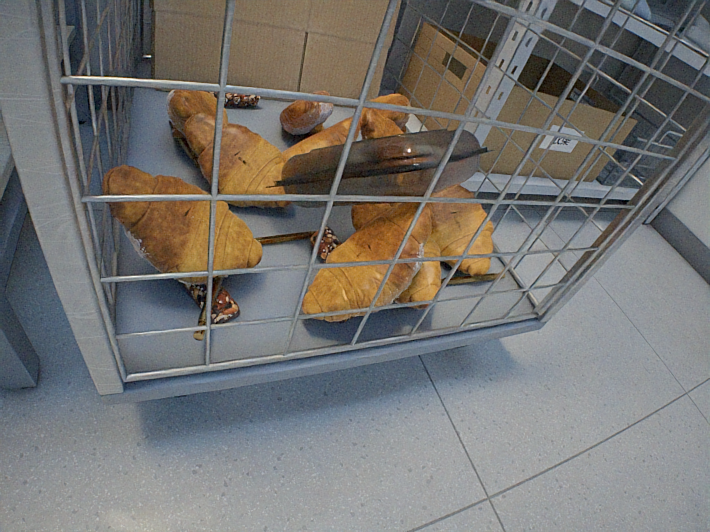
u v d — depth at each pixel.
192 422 0.466
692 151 0.352
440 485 0.494
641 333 0.849
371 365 0.597
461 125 0.246
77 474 0.385
